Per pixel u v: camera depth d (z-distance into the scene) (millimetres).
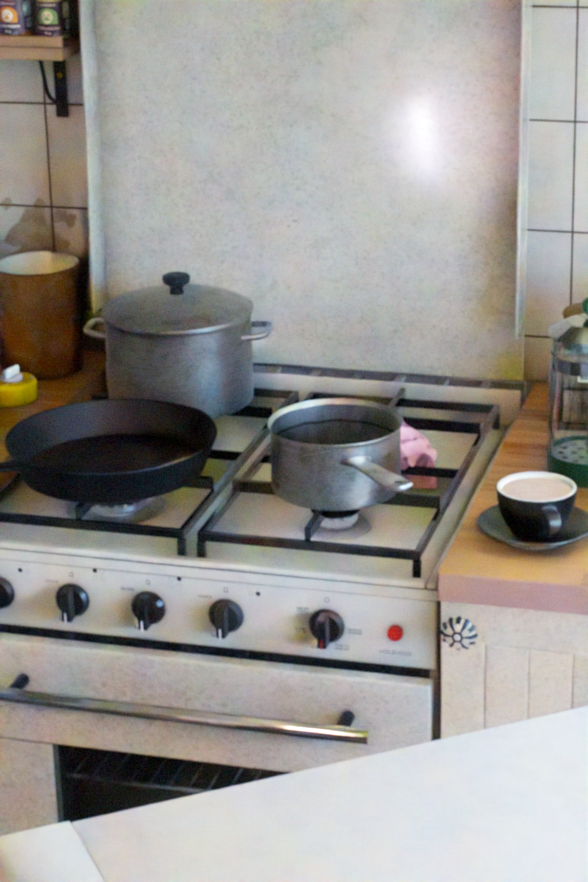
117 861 1641
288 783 1749
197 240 2819
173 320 2621
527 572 2236
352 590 2308
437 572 2307
